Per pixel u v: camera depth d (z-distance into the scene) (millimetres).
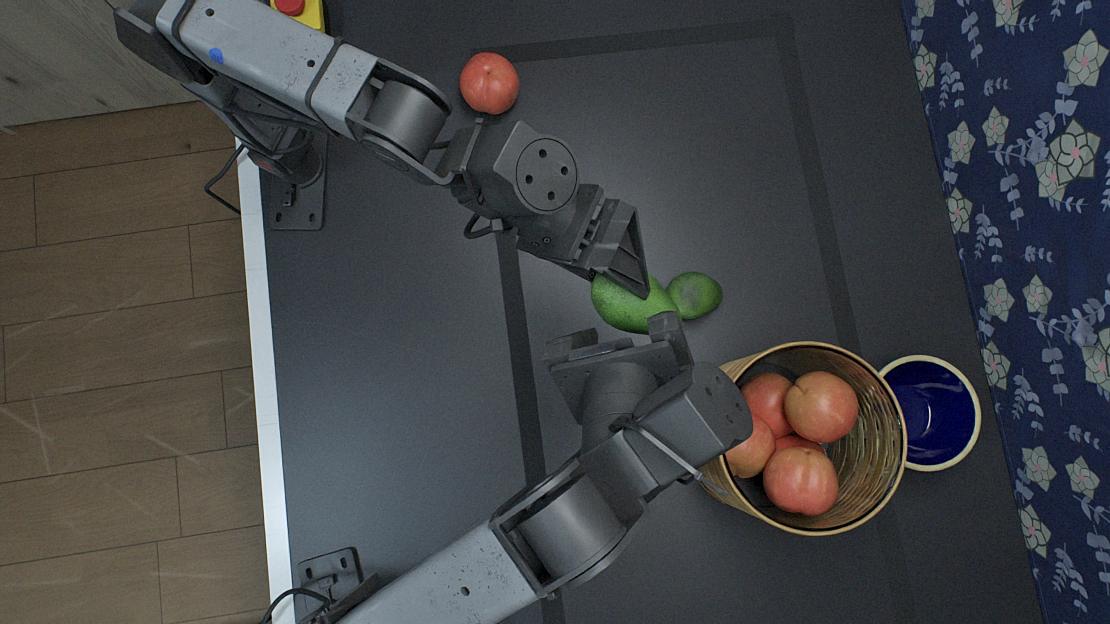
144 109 1778
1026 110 822
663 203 995
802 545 926
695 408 430
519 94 1018
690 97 1020
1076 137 755
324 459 936
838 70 1029
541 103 1016
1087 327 776
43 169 1751
